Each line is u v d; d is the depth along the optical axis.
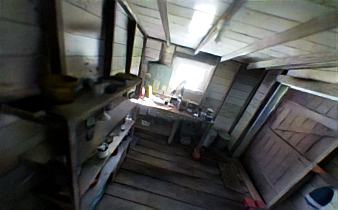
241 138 2.553
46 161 0.703
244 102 2.781
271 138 2.113
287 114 1.960
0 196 0.737
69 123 0.560
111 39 1.262
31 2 0.624
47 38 0.736
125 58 1.879
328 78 1.436
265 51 1.582
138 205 1.477
